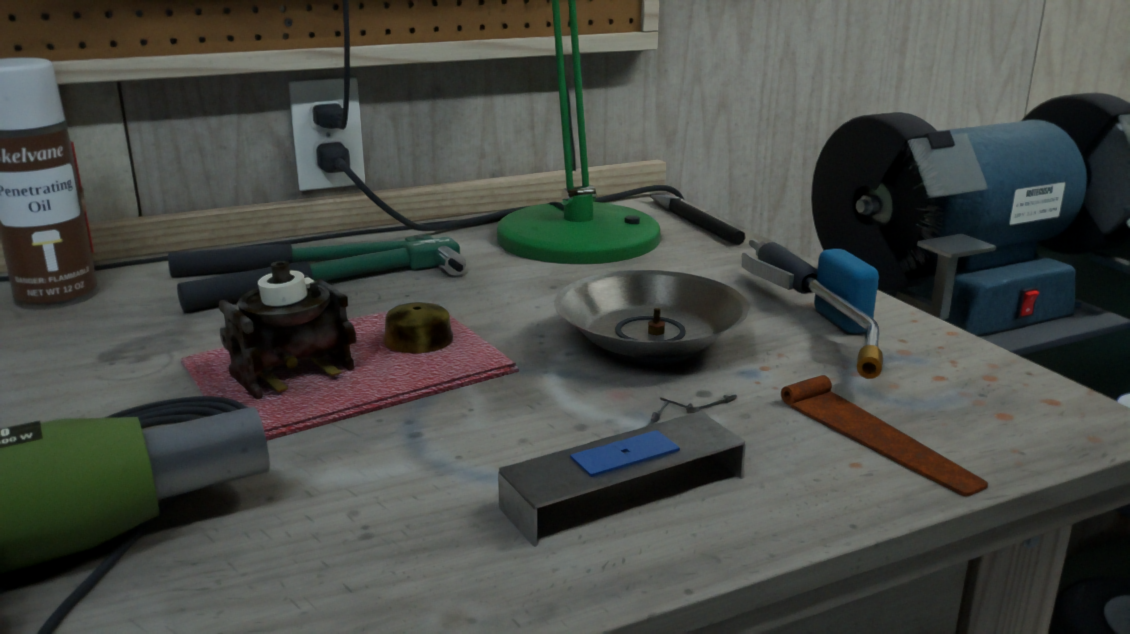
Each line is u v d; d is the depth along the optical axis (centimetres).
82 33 88.1
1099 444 63.7
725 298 79.1
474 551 52.6
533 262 96.0
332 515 55.7
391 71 103.7
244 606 48.4
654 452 56.9
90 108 92.6
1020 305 102.7
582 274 92.9
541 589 49.7
